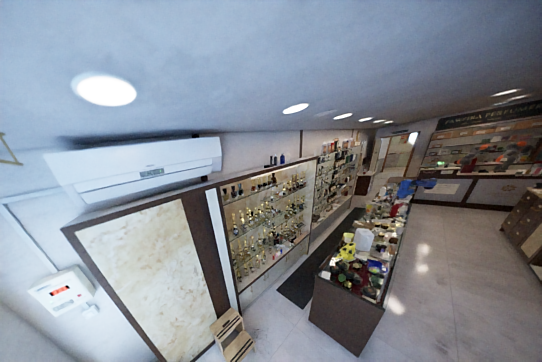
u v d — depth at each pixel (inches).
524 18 16.13
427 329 56.54
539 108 120.63
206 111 30.95
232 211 69.54
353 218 151.45
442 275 75.75
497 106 135.61
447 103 75.47
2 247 30.36
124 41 11.38
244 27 12.25
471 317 56.80
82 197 30.54
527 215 77.64
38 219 32.77
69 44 10.58
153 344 46.62
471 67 29.34
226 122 42.77
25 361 31.70
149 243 38.03
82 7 8.51
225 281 60.70
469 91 53.40
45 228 33.85
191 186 48.56
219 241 52.88
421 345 52.63
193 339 58.03
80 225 28.52
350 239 69.02
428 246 96.40
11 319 32.59
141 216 35.24
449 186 132.84
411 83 34.00
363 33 15.13
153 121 30.42
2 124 18.62
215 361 61.51
